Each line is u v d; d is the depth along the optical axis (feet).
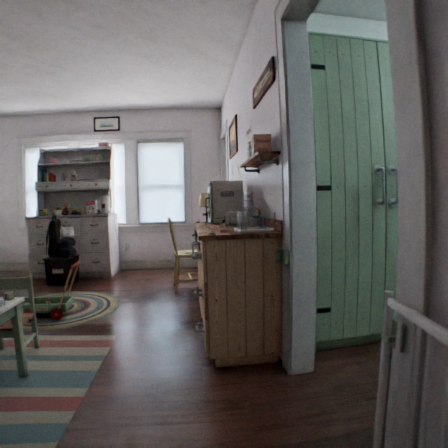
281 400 4.762
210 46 9.623
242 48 9.436
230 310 5.887
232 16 7.928
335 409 4.410
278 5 5.370
